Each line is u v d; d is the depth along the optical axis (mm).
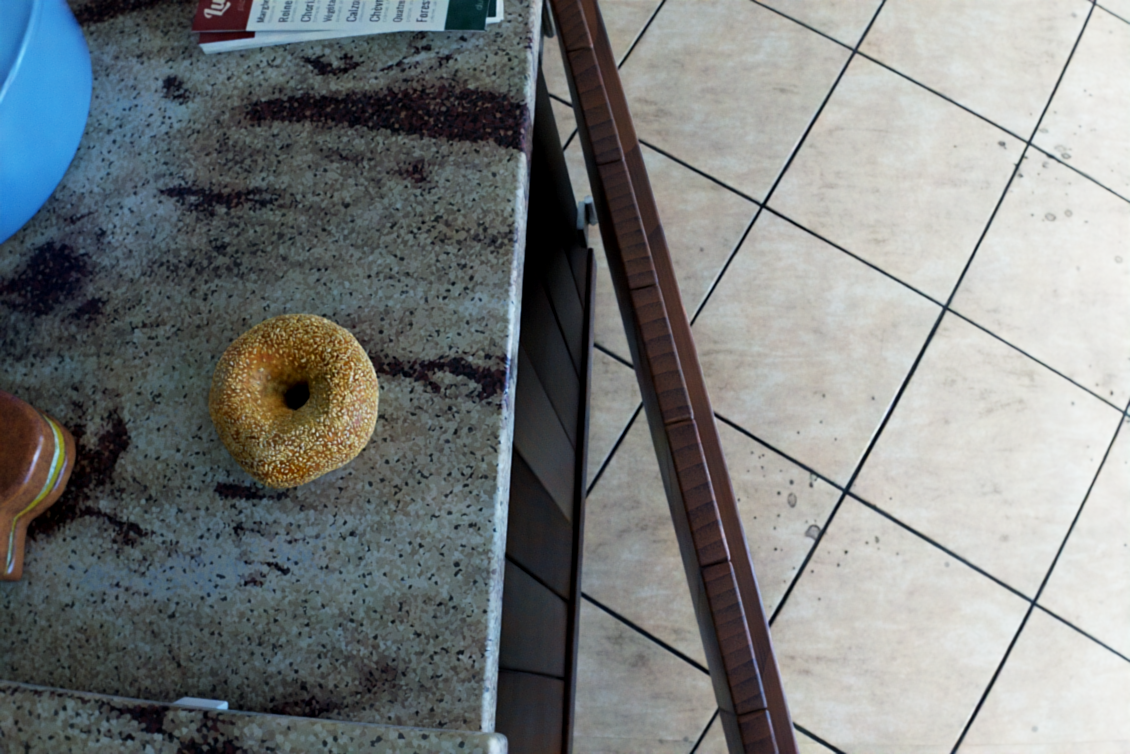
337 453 656
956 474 1547
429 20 745
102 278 738
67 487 703
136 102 771
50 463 677
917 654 1491
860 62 1722
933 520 1535
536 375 1091
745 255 1662
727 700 840
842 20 1745
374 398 667
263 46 770
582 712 1523
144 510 693
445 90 744
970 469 1546
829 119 1703
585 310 1499
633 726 1510
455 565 663
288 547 677
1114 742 1425
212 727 454
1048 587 1492
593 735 1513
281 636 663
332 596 666
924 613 1504
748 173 1694
